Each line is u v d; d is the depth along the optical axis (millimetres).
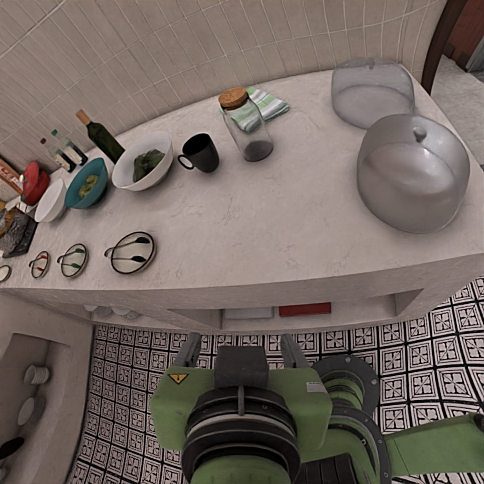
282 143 710
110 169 1007
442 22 610
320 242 534
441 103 1637
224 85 941
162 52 787
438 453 272
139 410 1341
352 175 582
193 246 645
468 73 1688
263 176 674
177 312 895
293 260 537
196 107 988
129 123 1102
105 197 914
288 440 98
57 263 856
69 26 659
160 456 1149
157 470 1112
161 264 655
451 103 1601
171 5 622
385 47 697
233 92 569
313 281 519
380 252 476
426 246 441
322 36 708
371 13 610
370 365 1080
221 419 107
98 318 1504
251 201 648
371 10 603
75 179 933
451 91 1659
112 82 883
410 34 646
